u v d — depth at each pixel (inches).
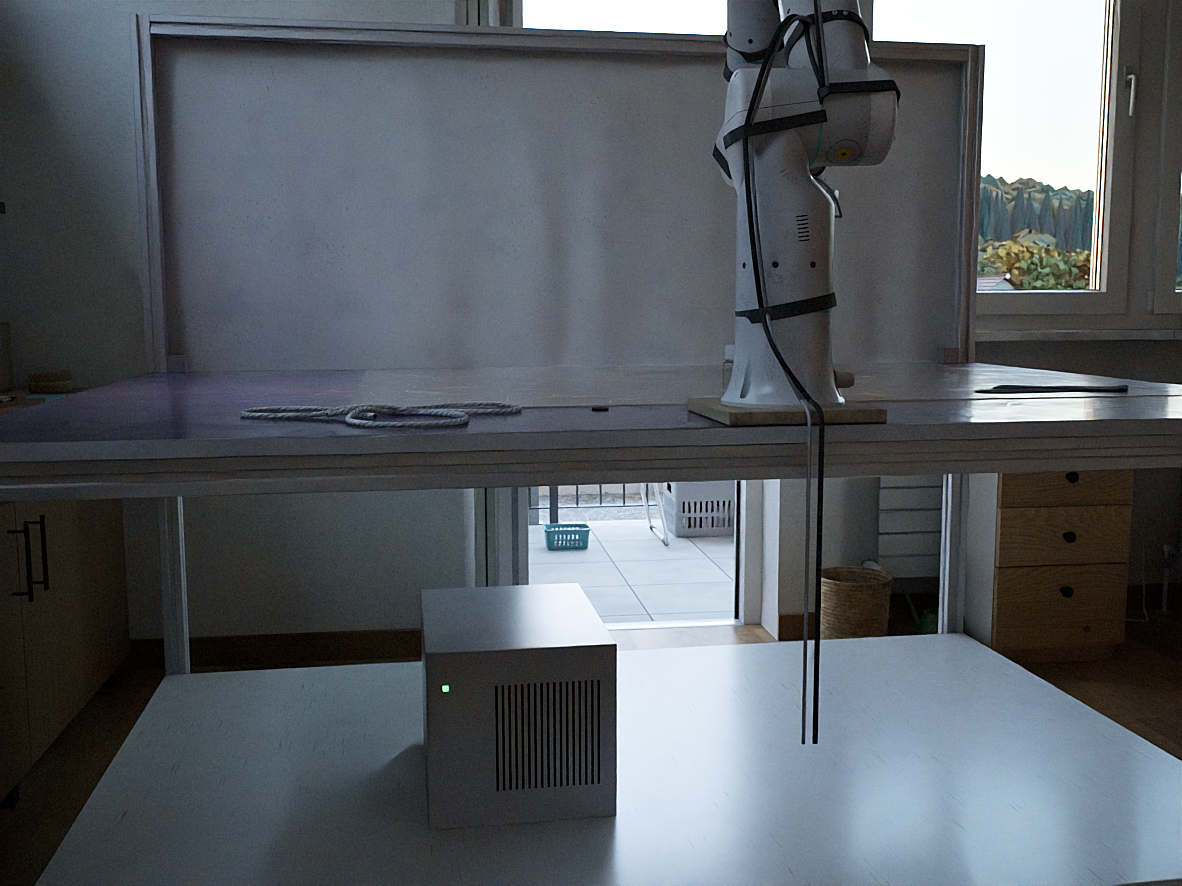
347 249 100.80
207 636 131.83
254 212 99.00
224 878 64.71
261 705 92.38
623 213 104.17
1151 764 80.19
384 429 54.14
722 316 106.82
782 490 139.02
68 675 105.09
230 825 71.25
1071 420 57.61
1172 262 149.00
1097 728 86.93
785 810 73.12
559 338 104.63
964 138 107.15
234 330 100.05
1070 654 132.52
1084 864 66.04
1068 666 130.80
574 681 70.83
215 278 99.29
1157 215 148.31
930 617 132.37
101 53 122.89
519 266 103.16
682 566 180.40
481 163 101.77
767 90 55.60
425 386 80.21
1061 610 129.50
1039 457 58.38
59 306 125.39
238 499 130.46
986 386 78.78
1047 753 82.18
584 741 71.42
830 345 58.24
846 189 107.17
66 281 125.18
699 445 54.56
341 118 99.38
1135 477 152.81
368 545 133.07
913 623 148.33
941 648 106.95
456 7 133.99
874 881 64.17
